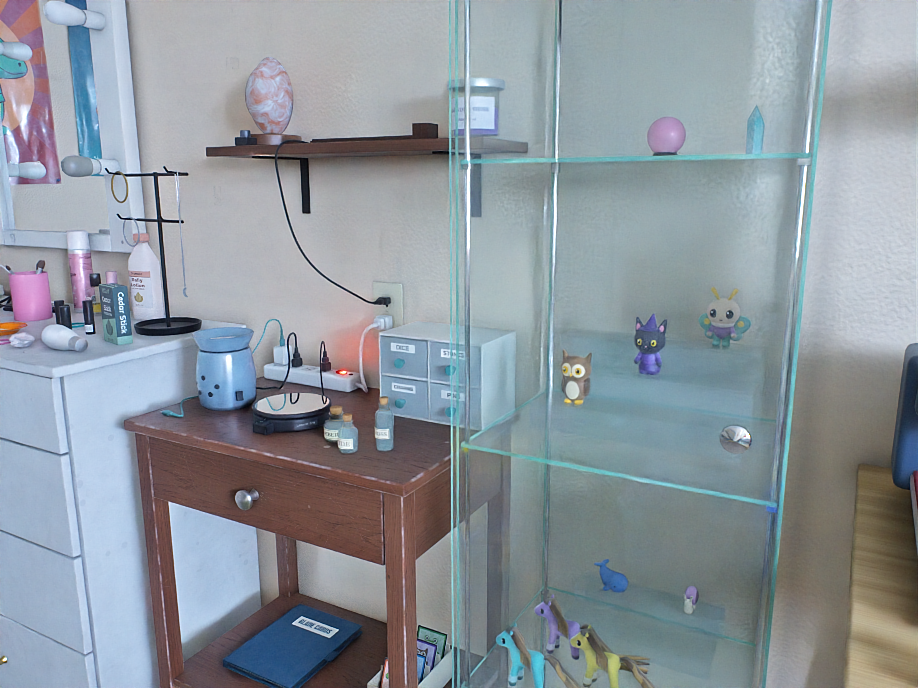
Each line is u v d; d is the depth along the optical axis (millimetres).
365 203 1450
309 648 1471
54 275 1994
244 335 1402
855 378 1081
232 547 1700
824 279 1077
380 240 1449
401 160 1392
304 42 1450
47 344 1394
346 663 1451
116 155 1708
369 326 1416
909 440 880
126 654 1471
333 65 1427
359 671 1427
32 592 1450
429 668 1330
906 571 788
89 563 1378
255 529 1762
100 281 1769
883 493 986
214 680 1402
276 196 1559
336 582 1685
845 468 1111
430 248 1397
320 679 1404
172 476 1282
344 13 1393
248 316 1665
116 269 1862
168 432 1247
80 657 1407
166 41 1631
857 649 657
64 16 1558
